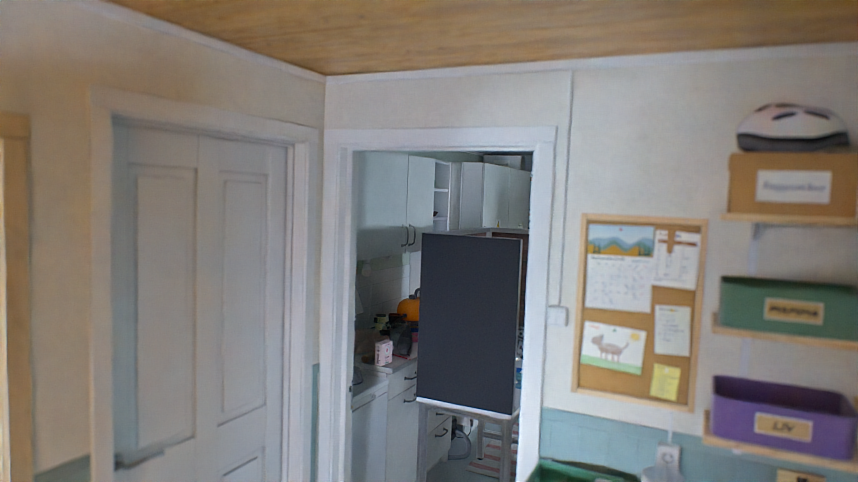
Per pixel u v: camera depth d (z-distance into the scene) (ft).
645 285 5.889
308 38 5.710
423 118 6.943
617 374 6.056
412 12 4.785
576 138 6.164
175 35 5.364
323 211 7.652
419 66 6.770
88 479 4.910
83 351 4.792
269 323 7.240
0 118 4.063
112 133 5.165
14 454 4.297
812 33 4.874
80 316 4.749
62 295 4.602
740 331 4.836
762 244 5.450
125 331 5.416
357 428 9.261
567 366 6.329
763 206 4.771
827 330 4.579
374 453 9.813
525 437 6.535
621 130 5.959
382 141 7.151
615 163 6.002
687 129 5.685
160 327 5.789
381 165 11.038
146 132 5.483
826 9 4.276
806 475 5.326
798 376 5.371
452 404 9.828
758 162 4.756
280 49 6.194
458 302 9.664
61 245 4.569
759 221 4.735
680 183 5.738
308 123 7.281
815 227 5.255
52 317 4.540
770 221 4.700
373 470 9.820
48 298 4.502
